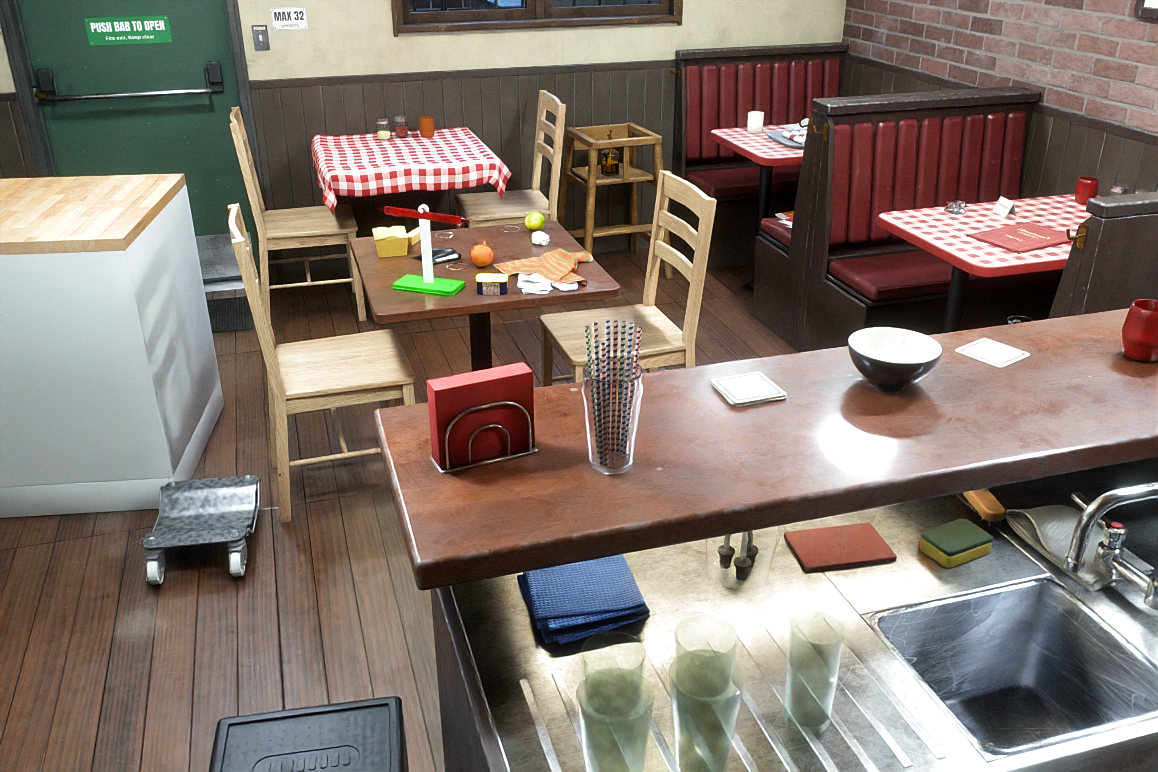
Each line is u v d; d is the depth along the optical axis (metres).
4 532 3.270
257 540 3.226
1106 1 3.877
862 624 1.459
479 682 1.357
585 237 5.154
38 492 3.316
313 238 4.652
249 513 3.210
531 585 1.489
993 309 4.208
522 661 1.391
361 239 3.555
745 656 1.399
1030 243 3.466
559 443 1.526
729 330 4.745
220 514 3.206
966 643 1.555
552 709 1.309
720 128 5.550
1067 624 1.524
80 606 2.932
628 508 1.366
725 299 5.102
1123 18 3.814
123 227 3.082
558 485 1.419
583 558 1.326
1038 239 3.505
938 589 1.531
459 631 1.447
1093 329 1.913
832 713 1.299
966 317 4.185
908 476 1.440
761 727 1.279
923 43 4.967
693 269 3.379
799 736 1.266
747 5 5.410
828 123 4.028
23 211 3.238
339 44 4.906
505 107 5.253
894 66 5.210
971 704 1.594
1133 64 3.797
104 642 2.791
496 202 5.040
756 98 5.554
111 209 3.256
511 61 5.176
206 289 5.237
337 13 4.845
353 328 4.780
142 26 4.737
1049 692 1.583
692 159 5.553
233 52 4.868
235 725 2.167
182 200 3.627
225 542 3.217
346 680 2.654
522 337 4.678
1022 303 4.240
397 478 1.437
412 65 5.044
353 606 2.927
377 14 4.899
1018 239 3.506
